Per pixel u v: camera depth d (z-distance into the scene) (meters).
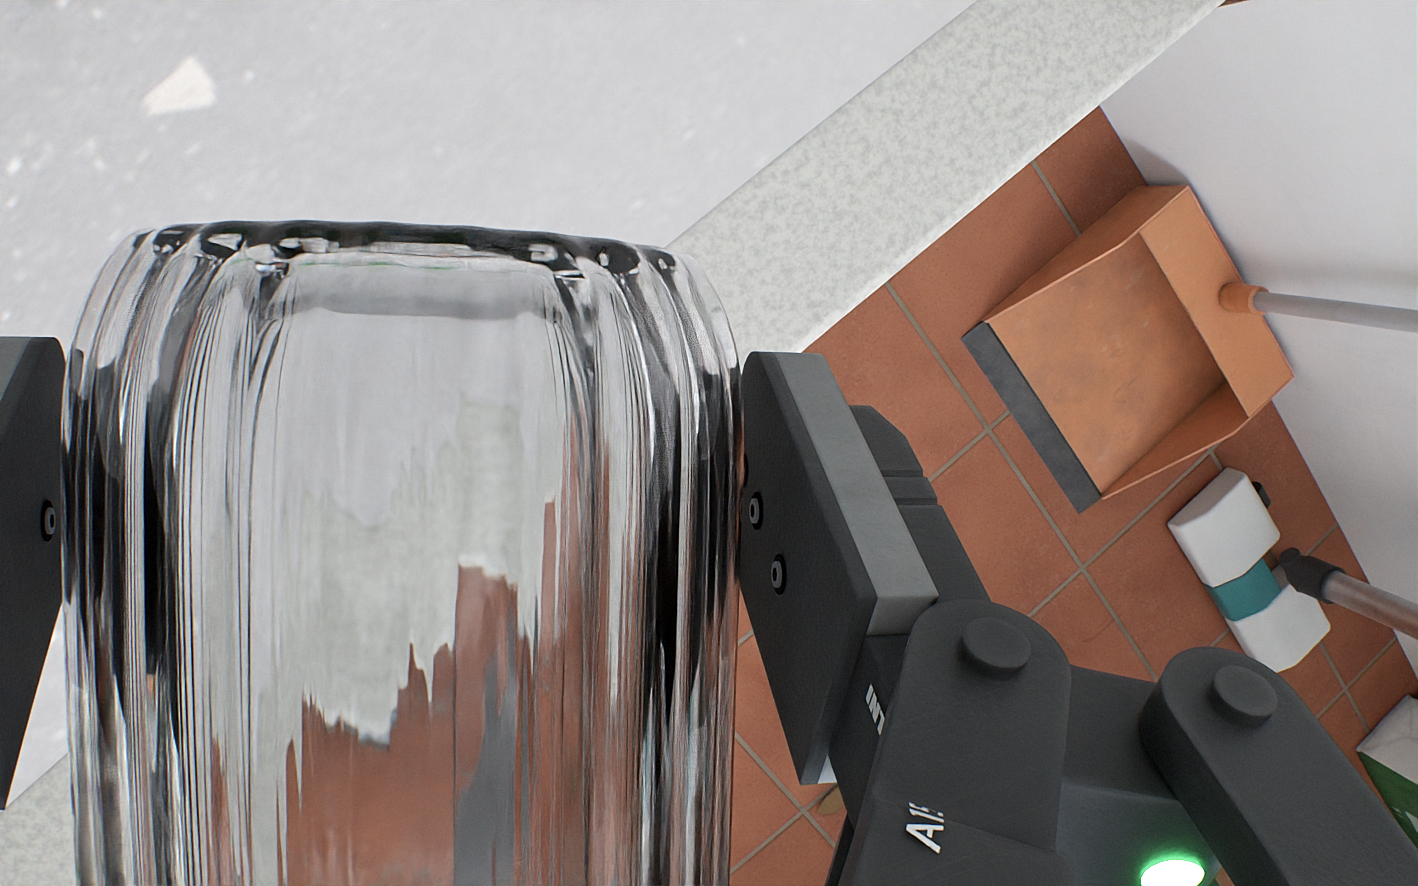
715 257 0.258
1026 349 1.267
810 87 0.255
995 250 1.243
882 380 1.238
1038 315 1.263
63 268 0.225
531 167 0.245
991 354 1.258
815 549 0.100
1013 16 0.265
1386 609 1.164
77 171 0.223
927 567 0.101
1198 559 1.338
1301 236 1.089
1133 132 1.223
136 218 0.227
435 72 0.236
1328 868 0.074
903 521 0.098
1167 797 0.084
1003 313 1.234
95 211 0.225
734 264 0.259
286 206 0.234
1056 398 1.286
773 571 0.109
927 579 0.093
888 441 0.115
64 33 0.217
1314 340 1.193
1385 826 0.077
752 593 0.118
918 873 0.063
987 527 1.298
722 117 0.252
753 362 0.118
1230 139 1.082
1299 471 1.390
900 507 0.107
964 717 0.080
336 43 0.231
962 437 1.272
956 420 1.266
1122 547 1.346
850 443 0.106
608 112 0.246
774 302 0.263
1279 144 1.022
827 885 0.091
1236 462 1.365
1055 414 1.289
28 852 0.244
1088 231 1.255
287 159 0.233
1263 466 1.375
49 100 0.219
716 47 0.249
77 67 0.219
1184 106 1.110
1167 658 1.389
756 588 0.116
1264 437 1.368
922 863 0.064
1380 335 1.083
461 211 0.243
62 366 0.104
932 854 0.065
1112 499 1.331
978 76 0.265
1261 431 1.366
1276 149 1.031
